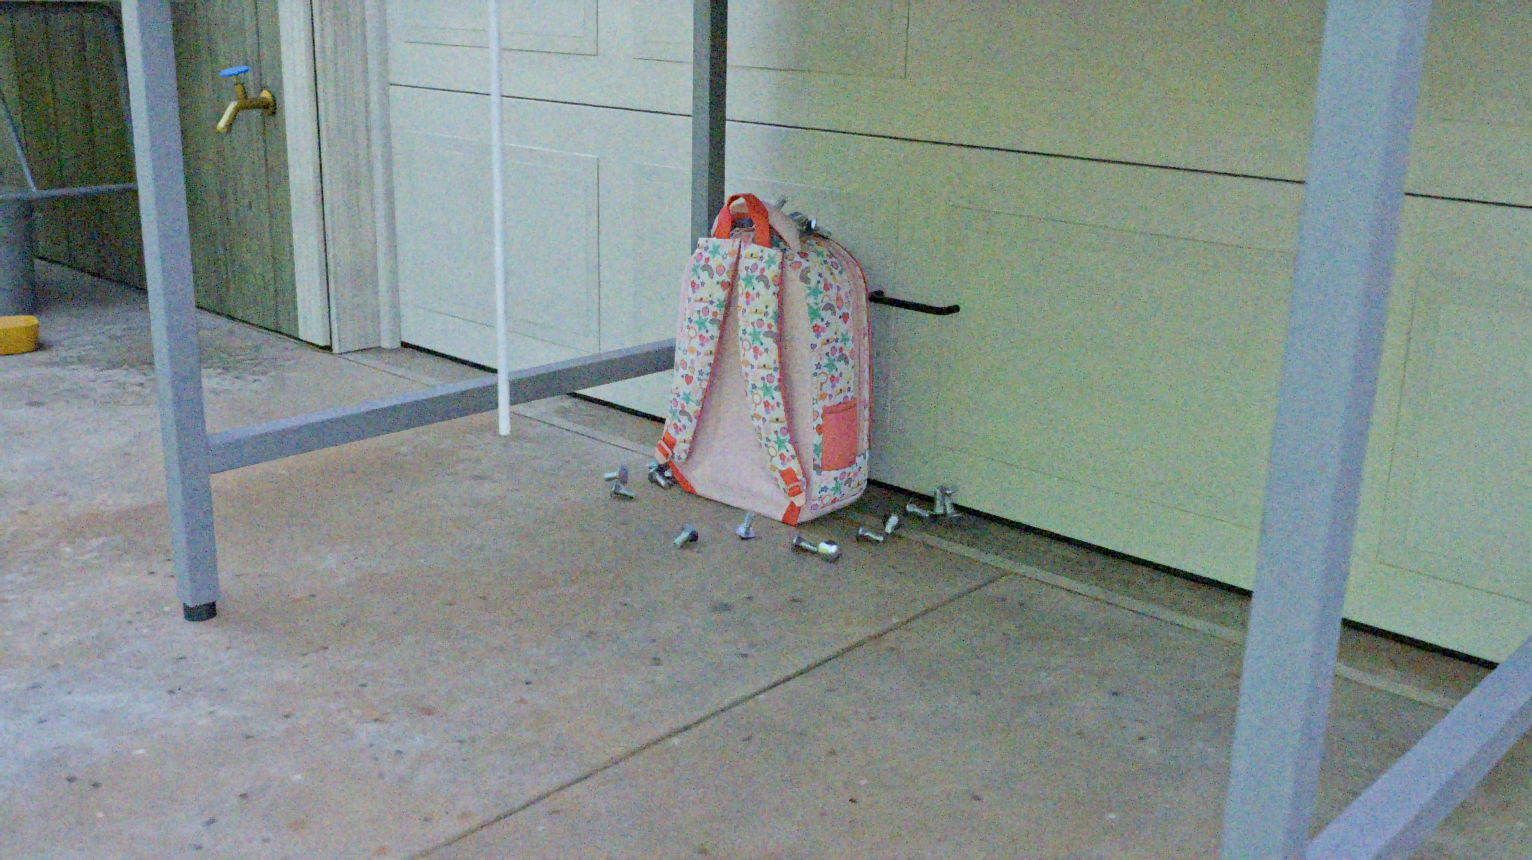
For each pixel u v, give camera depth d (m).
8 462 2.351
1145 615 1.893
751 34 2.319
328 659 1.705
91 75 3.568
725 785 1.460
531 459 2.435
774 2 2.276
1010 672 1.719
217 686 1.633
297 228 3.036
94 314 3.372
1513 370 1.662
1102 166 1.959
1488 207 1.649
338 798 1.418
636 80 2.513
